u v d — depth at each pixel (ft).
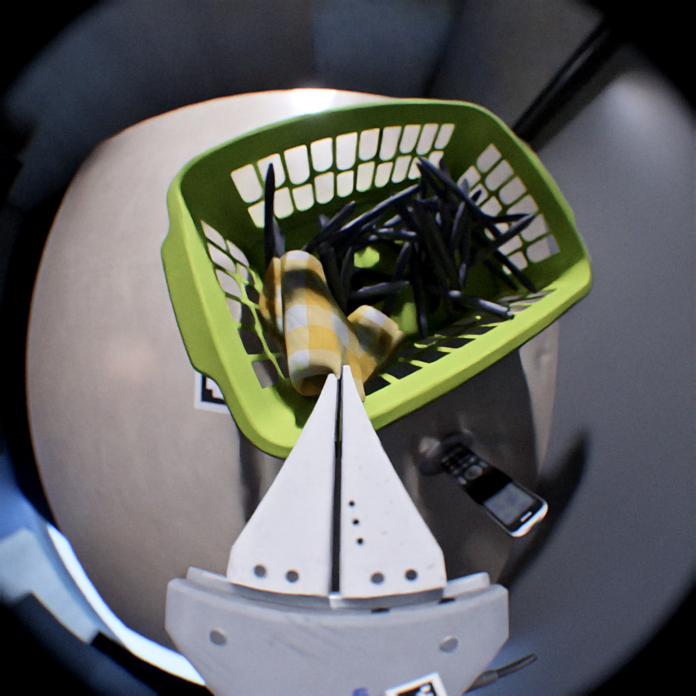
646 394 0.424
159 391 0.870
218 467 0.875
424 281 0.952
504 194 1.025
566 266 0.602
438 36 1.380
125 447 0.839
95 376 0.841
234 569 0.165
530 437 0.971
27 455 2.501
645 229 0.366
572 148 0.623
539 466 0.971
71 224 0.843
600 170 0.505
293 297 0.559
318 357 0.457
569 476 0.755
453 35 1.241
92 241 0.860
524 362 0.982
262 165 0.941
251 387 0.480
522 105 0.938
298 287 0.573
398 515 0.225
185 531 0.840
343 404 0.386
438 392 0.455
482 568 0.927
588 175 0.595
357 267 0.903
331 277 0.630
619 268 0.564
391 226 0.884
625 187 0.397
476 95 1.474
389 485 0.260
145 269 0.885
